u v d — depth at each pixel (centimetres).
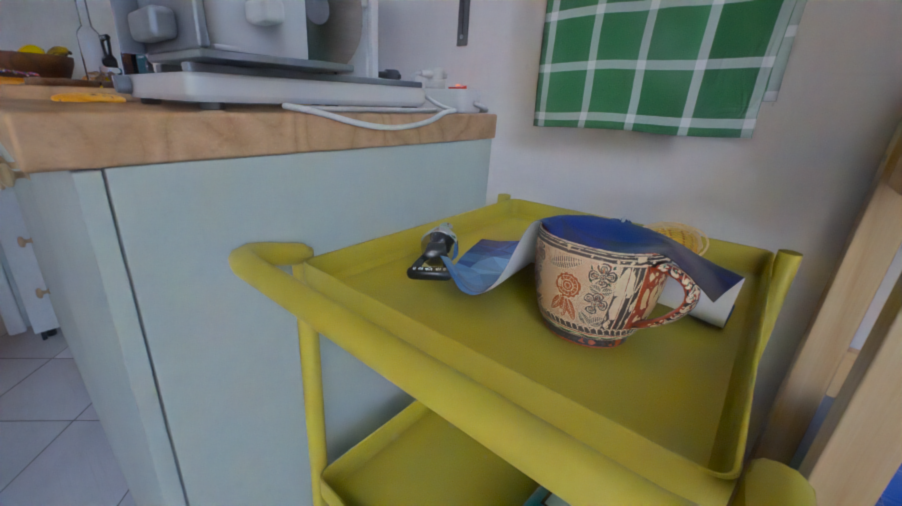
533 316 35.0
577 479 13.6
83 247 33.9
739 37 39.4
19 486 96.2
